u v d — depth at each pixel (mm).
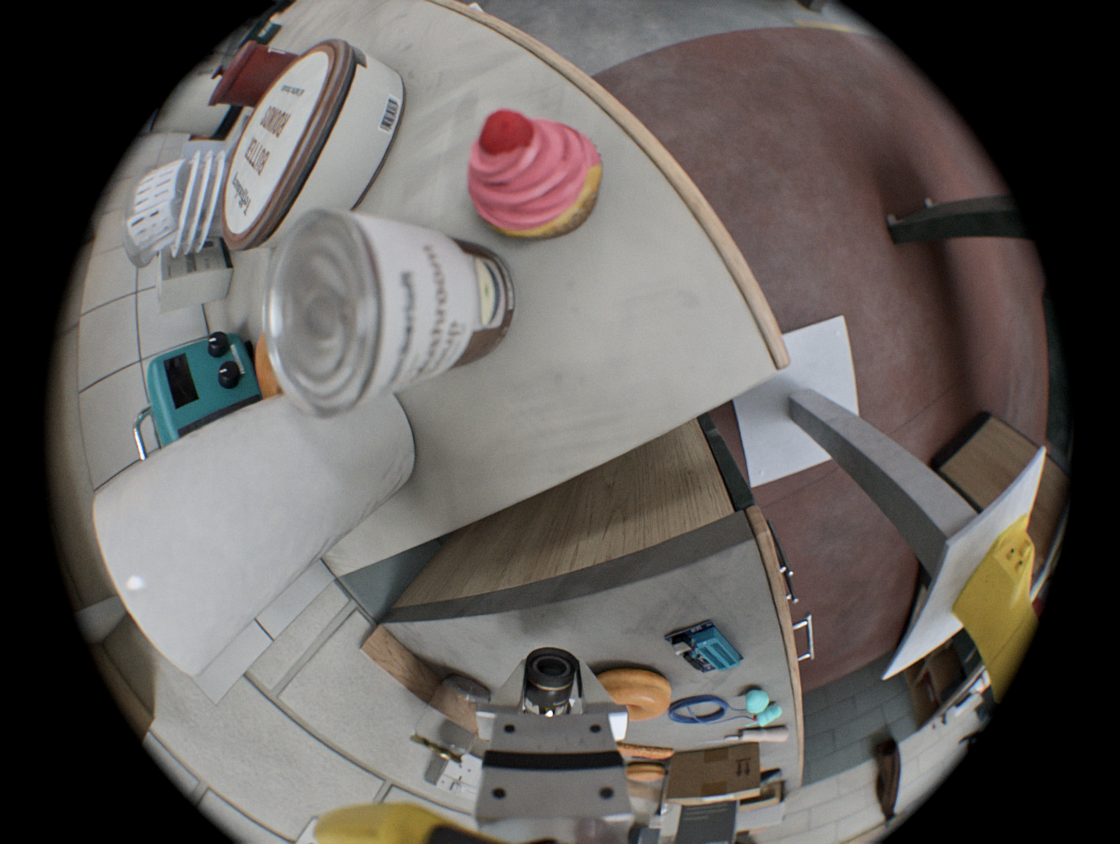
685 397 166
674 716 298
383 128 123
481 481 224
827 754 842
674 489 307
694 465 322
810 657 351
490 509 232
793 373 870
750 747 317
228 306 252
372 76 85
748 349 146
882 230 548
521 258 160
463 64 106
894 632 1083
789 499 1039
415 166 147
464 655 353
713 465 298
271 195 101
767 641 218
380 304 75
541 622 273
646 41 490
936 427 695
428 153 142
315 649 299
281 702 204
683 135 673
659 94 615
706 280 140
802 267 740
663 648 249
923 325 601
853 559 1031
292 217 127
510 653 316
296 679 244
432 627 343
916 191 369
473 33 90
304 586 329
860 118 337
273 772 110
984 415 493
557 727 124
